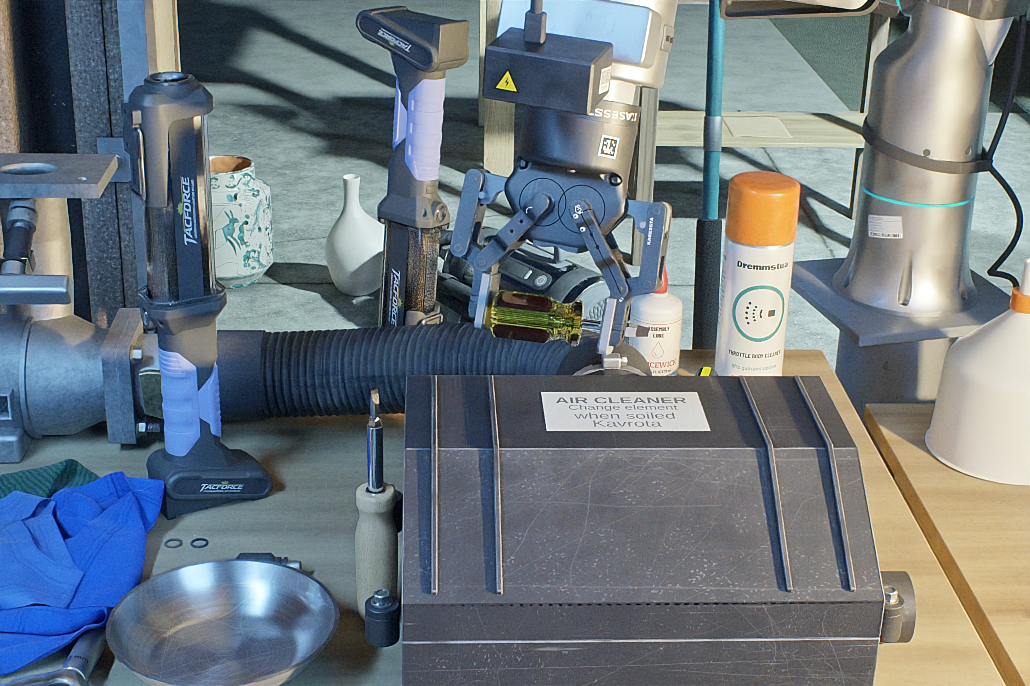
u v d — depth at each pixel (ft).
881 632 3.399
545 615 3.243
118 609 3.544
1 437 4.386
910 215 5.593
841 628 3.291
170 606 3.663
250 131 17.403
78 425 4.465
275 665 3.526
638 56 3.189
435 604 3.219
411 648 3.258
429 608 3.222
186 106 3.783
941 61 5.364
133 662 3.459
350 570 3.960
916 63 5.400
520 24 3.246
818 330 12.693
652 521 3.351
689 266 13.934
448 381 3.743
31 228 4.313
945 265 5.668
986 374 4.816
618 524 3.343
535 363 4.104
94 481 4.227
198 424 4.122
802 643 3.301
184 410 4.091
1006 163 17.000
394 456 4.518
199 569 3.718
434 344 4.326
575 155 3.338
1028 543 4.546
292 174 16.046
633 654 3.291
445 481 3.384
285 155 16.628
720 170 16.516
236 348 4.454
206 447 4.159
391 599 3.350
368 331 4.449
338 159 16.544
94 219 5.840
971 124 5.488
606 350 3.448
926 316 5.671
